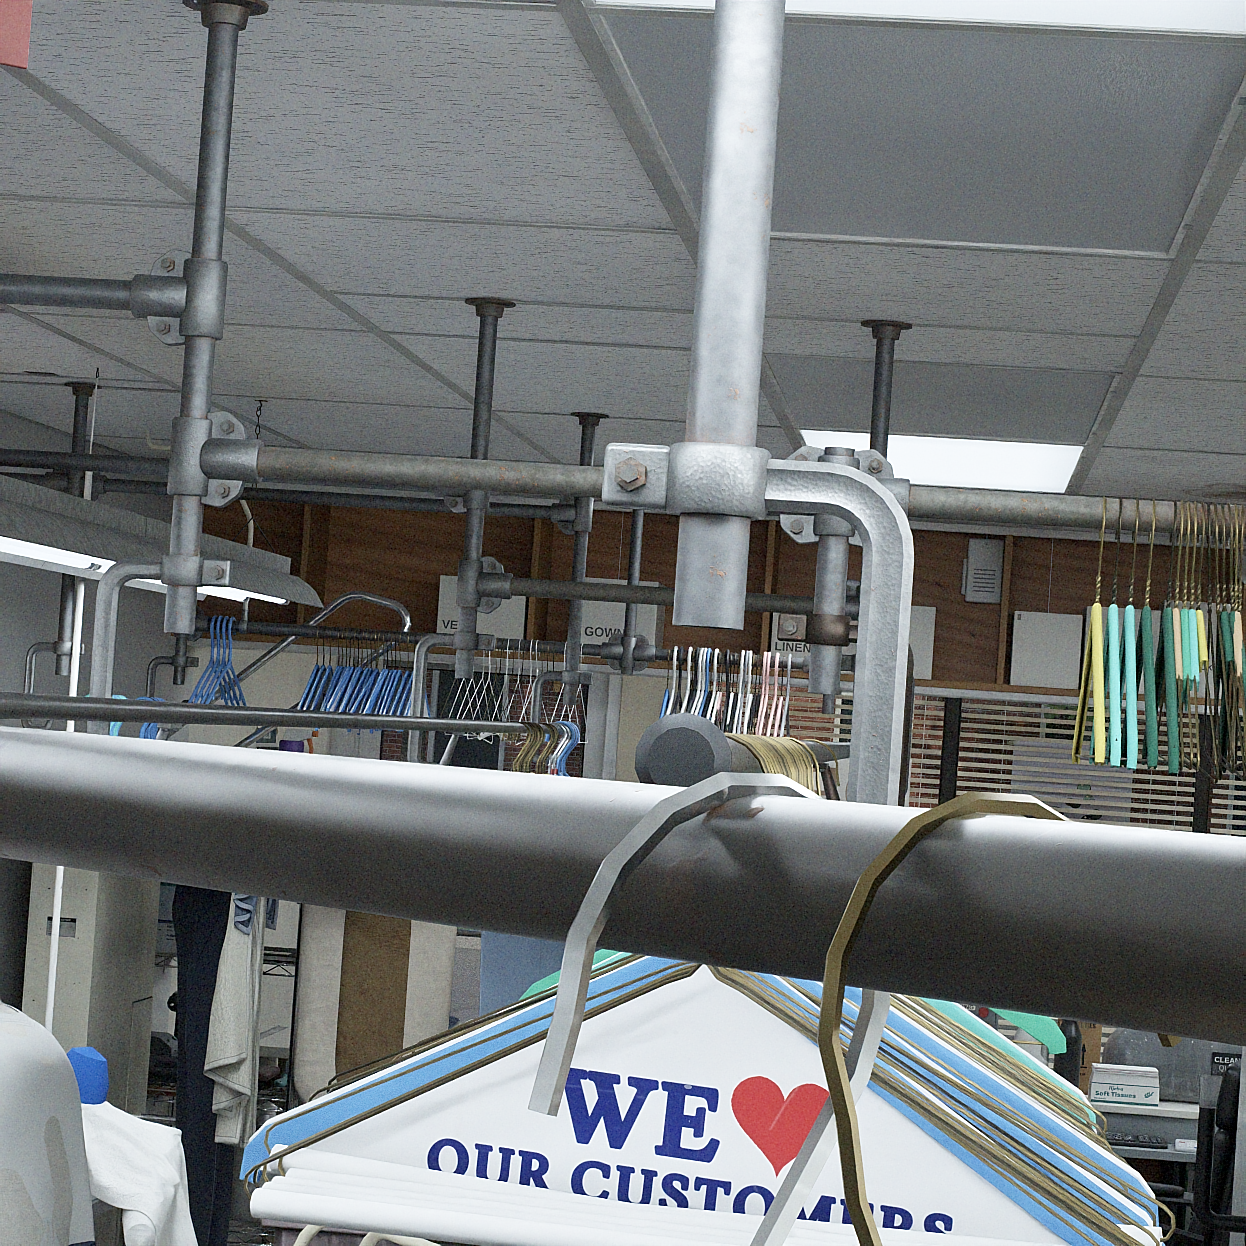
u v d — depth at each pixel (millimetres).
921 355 5090
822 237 3951
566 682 6374
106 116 3461
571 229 4037
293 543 9278
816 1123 358
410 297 4787
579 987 331
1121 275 4089
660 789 354
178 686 9148
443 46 2973
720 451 1193
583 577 6389
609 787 358
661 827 336
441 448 7486
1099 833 303
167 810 416
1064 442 6336
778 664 7328
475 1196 1418
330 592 9261
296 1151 1457
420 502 6422
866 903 311
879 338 4702
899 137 3284
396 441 7365
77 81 3270
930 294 4370
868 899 311
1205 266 3969
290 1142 1477
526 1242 1340
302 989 7876
